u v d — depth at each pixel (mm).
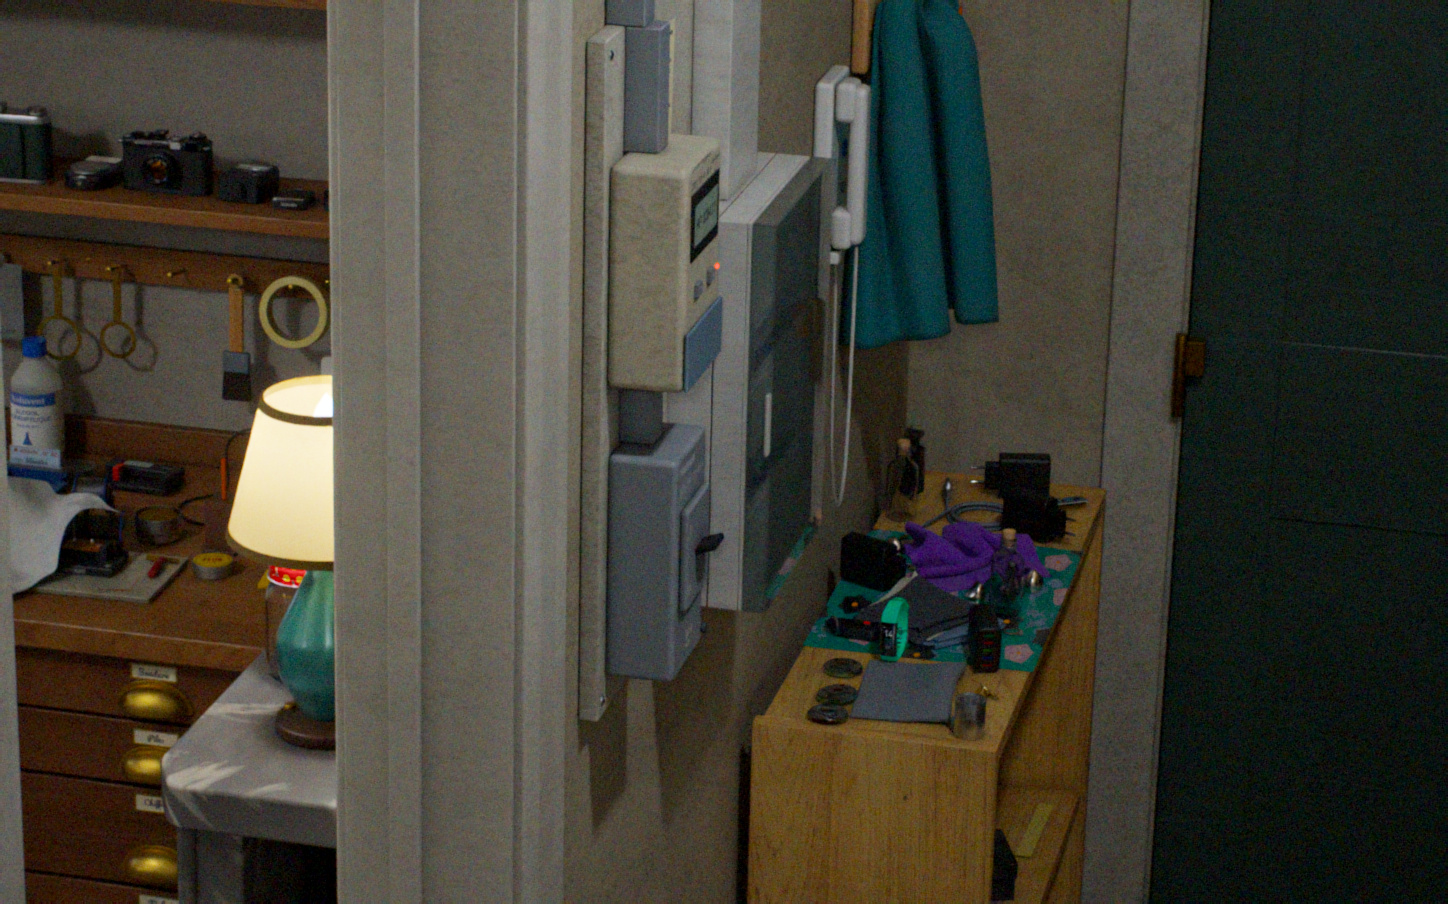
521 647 3072
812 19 4021
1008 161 4741
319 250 5011
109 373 5146
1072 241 4755
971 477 4750
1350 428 4748
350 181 2969
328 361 5020
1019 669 4146
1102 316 4777
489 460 3018
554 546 3106
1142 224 4711
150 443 5141
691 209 3157
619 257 3169
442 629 3077
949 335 4835
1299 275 4704
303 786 3494
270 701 3683
